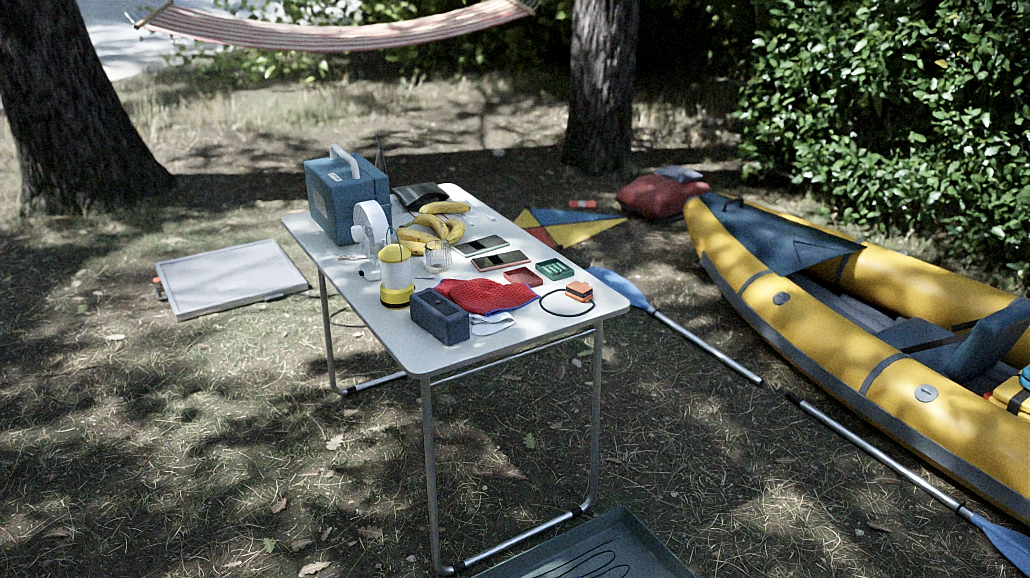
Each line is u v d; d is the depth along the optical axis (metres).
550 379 2.786
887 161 3.830
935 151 3.576
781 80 4.058
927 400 2.289
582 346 2.987
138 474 2.330
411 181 4.621
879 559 2.049
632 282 3.467
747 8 6.596
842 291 3.289
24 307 3.238
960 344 2.731
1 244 3.781
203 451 2.426
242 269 3.494
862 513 2.199
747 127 4.289
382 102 6.136
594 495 2.176
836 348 2.560
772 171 4.672
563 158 4.913
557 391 2.718
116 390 2.710
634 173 4.729
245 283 3.371
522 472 2.346
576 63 4.587
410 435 2.500
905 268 3.039
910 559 2.050
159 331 3.070
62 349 2.941
